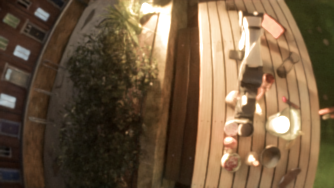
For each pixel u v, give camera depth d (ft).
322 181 1.837
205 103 2.631
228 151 2.172
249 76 1.267
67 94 10.305
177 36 4.978
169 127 4.115
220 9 3.066
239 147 2.104
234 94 2.321
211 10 3.180
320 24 3.095
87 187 2.573
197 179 2.245
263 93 1.735
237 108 1.642
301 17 3.709
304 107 1.662
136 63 2.743
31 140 9.946
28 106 10.085
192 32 4.421
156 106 3.438
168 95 4.065
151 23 4.524
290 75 1.943
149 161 3.092
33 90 10.822
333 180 1.476
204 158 2.325
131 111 3.157
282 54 2.104
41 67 11.732
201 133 2.497
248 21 1.206
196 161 2.371
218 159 2.204
